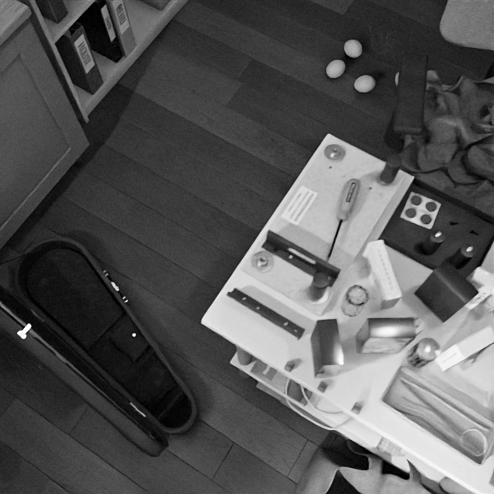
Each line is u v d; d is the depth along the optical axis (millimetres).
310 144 2129
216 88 2235
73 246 1937
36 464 1725
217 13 2379
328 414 1533
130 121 2185
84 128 2178
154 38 2333
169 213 2034
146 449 1545
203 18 2371
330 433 1741
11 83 1545
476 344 1008
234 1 2402
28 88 1613
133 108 2208
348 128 2153
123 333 1818
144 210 2041
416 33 2316
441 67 2250
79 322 1859
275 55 2290
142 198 2059
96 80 2109
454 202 1238
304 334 1146
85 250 1899
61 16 1825
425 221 1226
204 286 1928
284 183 2069
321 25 2343
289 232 1214
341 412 1533
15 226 1880
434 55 2273
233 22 2359
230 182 2076
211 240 1991
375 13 2361
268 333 1149
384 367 1118
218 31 2343
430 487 1476
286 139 2140
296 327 1150
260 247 1202
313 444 1730
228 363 1828
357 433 1518
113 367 1818
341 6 2379
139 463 1720
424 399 1090
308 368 1120
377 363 1121
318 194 1247
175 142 2145
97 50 2196
